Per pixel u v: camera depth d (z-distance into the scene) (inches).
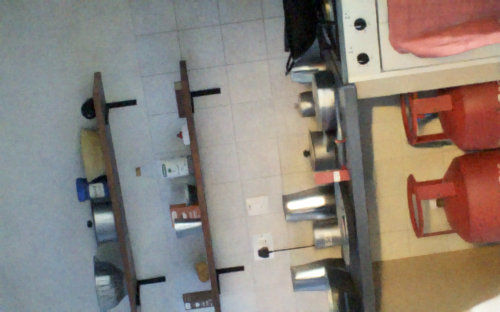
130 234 187.62
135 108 179.78
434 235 175.22
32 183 183.19
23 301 190.74
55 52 175.61
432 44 151.82
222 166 184.09
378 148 185.06
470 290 181.41
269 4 174.91
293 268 187.14
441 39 151.95
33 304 191.07
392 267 189.79
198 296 186.06
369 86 156.78
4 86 177.02
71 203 184.91
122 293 184.01
